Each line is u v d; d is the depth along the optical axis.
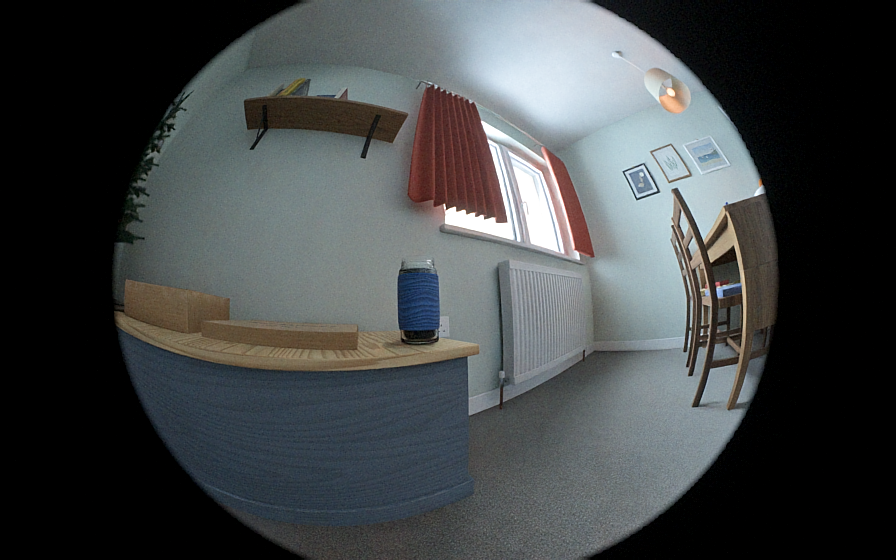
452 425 0.296
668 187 0.851
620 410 0.476
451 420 0.297
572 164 1.723
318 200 0.603
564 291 1.125
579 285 1.270
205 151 0.282
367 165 0.721
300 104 0.426
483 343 0.858
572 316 1.146
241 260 0.434
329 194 0.627
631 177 1.161
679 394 0.332
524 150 1.598
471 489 0.265
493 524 0.145
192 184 0.275
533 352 0.885
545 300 0.999
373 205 0.712
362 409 0.233
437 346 0.323
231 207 0.412
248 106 0.287
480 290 0.900
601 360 1.178
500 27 0.420
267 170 0.493
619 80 0.552
